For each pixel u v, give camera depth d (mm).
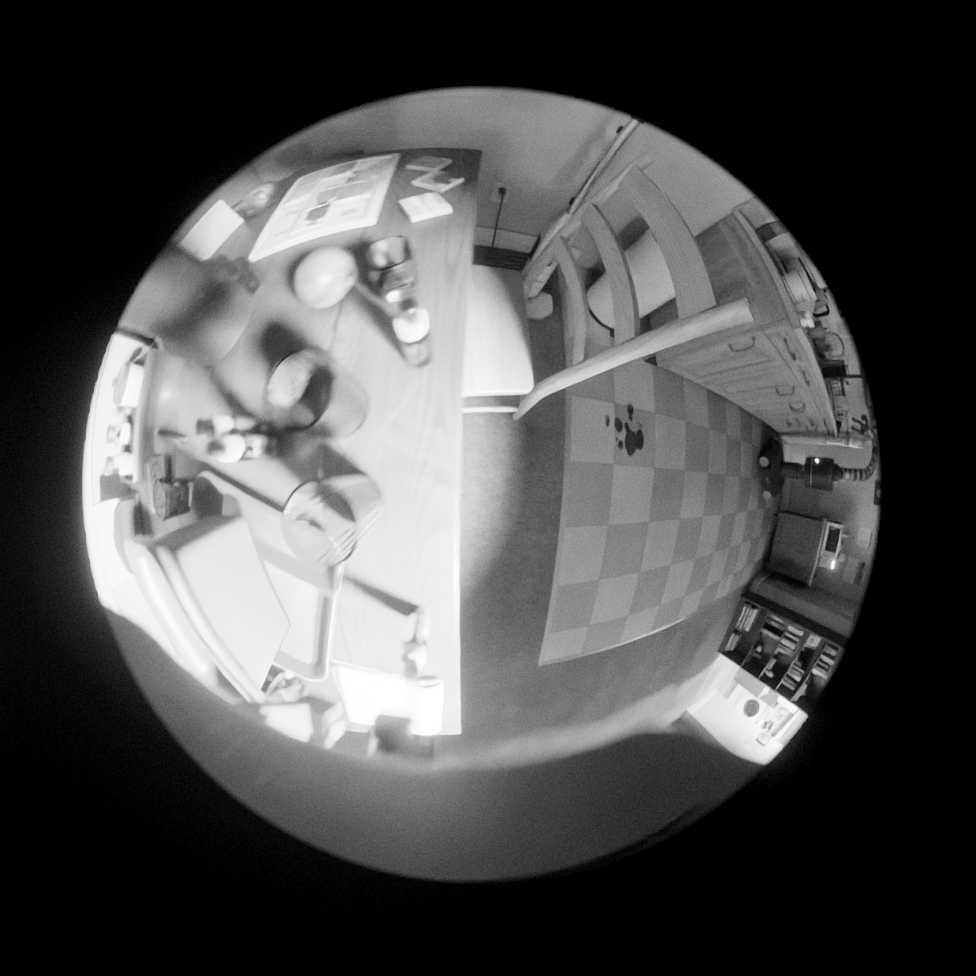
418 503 261
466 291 241
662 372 1113
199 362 170
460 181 204
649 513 1183
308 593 248
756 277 287
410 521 262
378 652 273
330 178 151
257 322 199
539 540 1093
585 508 1112
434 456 258
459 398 256
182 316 90
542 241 538
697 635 1484
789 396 650
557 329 1000
